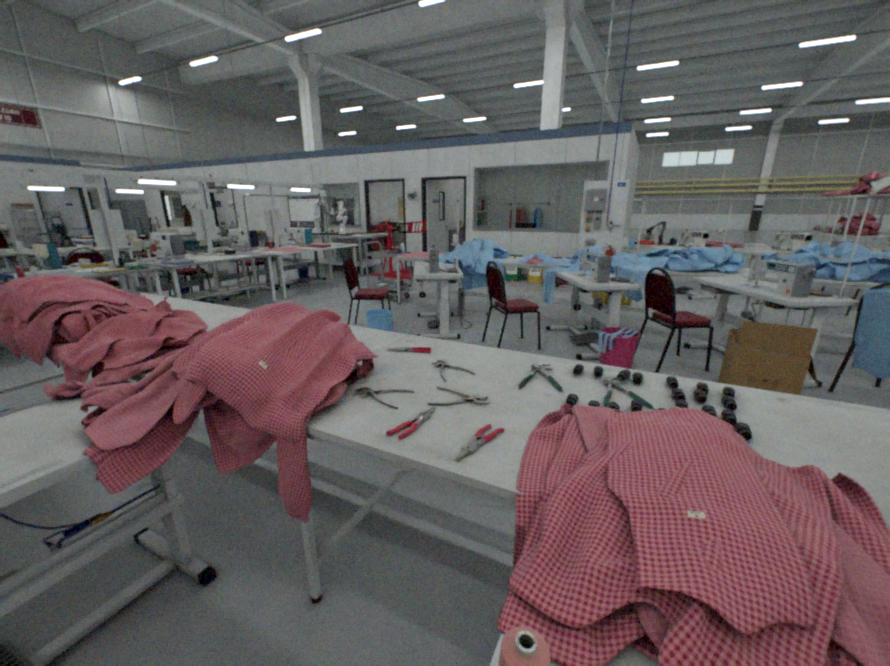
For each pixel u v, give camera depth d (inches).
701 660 23.01
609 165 290.94
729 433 40.46
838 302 121.86
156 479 61.65
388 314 171.49
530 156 313.92
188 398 49.44
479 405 54.43
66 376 71.32
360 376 63.58
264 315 59.52
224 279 267.16
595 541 30.62
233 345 51.82
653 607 26.14
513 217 334.36
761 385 113.52
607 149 288.85
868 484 38.60
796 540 28.73
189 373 47.41
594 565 28.58
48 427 52.35
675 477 33.89
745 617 23.93
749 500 31.57
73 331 75.62
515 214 333.70
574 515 33.70
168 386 54.86
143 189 324.21
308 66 561.46
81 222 499.70
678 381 61.76
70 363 69.20
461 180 443.40
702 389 57.24
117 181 579.03
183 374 53.32
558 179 310.09
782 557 27.10
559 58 419.13
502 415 51.77
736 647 23.31
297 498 51.31
